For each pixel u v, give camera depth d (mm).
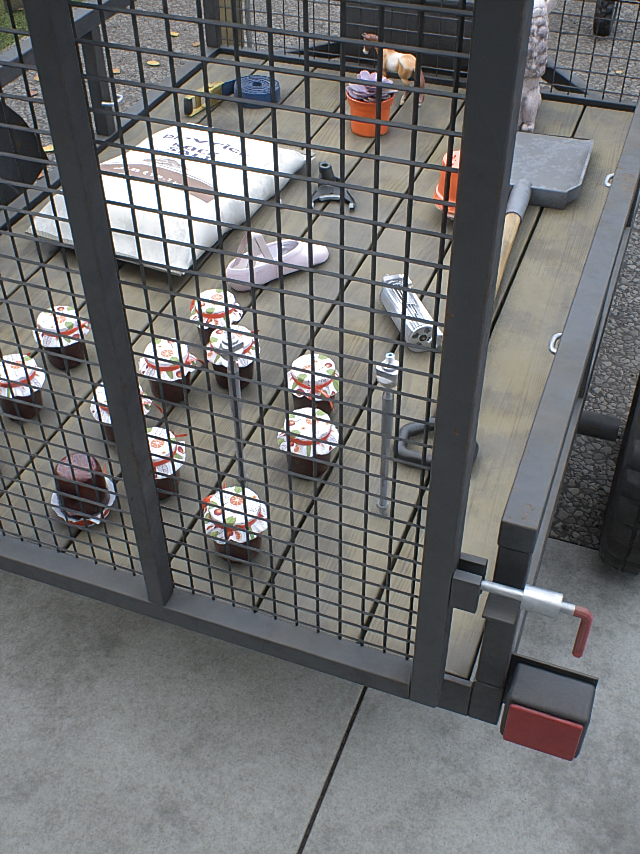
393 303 1775
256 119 2480
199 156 2108
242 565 1376
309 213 840
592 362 1700
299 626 1258
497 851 1508
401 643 1275
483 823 1542
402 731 1663
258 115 2498
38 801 1573
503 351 1746
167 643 1801
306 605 1321
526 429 1588
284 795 1578
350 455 1543
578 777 1599
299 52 2749
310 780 1597
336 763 1624
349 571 1366
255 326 948
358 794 1579
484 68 671
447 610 1072
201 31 767
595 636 1809
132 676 1748
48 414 1623
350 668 1214
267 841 1521
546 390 1178
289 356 1738
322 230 2066
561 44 4030
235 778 1600
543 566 1935
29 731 1667
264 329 1799
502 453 1546
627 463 1617
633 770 1608
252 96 2506
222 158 2106
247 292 1890
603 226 1468
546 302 1861
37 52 795
